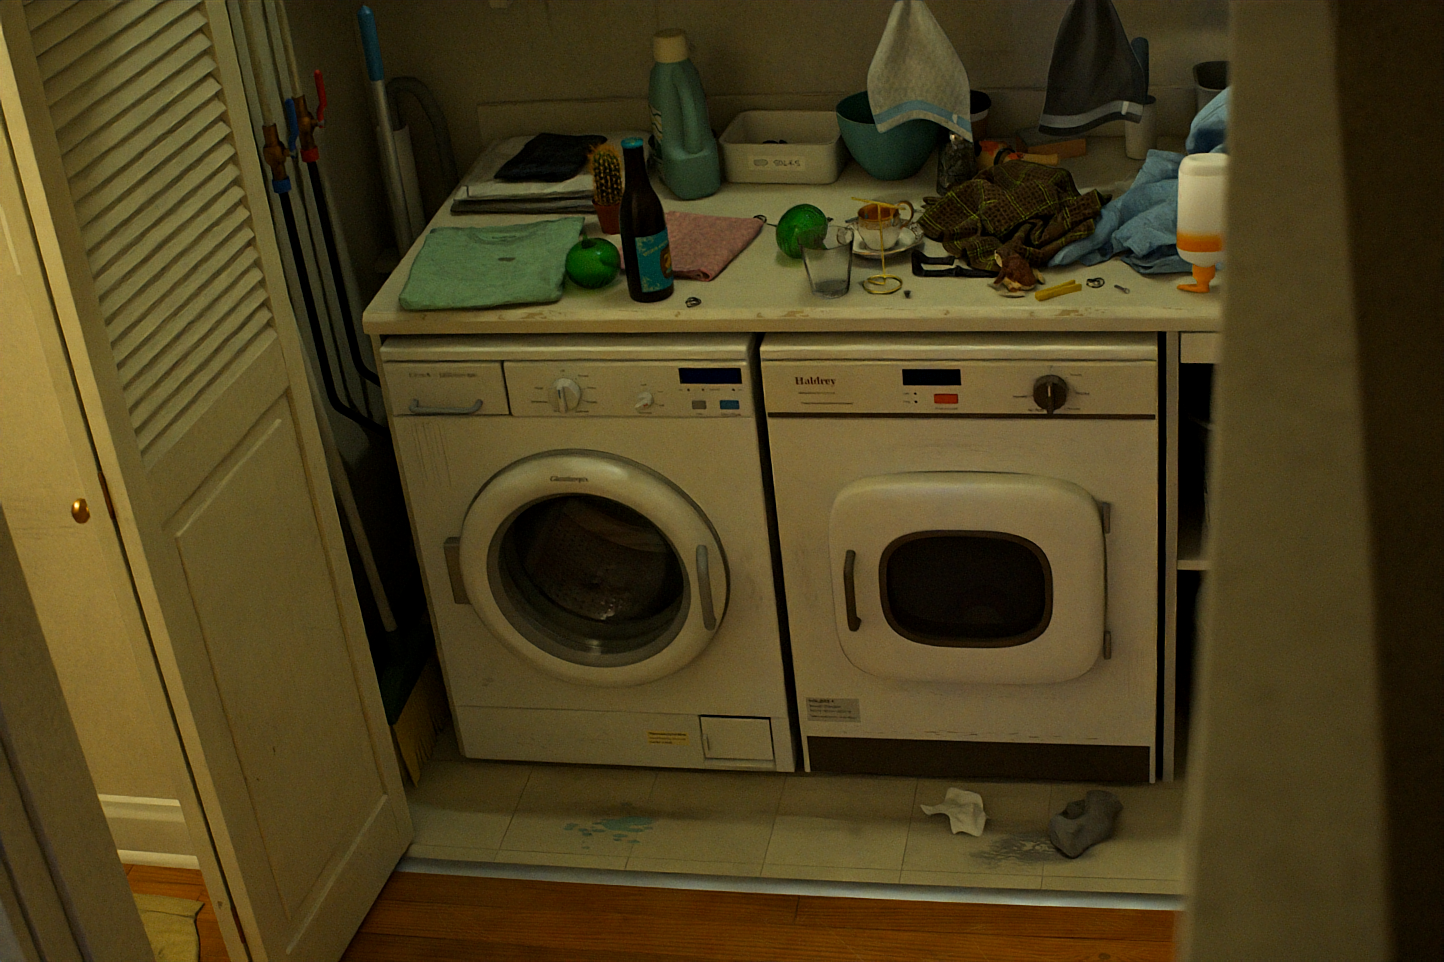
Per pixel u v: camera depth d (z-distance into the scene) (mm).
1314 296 521
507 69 3759
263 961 3059
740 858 3426
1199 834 353
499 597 3458
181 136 2724
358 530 3571
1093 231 3137
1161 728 3601
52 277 2489
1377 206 1010
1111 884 3276
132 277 2640
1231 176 589
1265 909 335
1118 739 3412
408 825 3513
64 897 1546
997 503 3175
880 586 3293
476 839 3534
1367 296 1036
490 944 3307
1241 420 471
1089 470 3159
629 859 3451
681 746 3596
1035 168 3361
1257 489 446
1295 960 325
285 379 3029
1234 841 351
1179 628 3849
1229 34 3473
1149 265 3090
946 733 3471
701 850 3453
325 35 3646
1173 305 3019
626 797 3593
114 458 2614
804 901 3323
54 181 2443
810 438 3222
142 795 3517
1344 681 385
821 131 3637
